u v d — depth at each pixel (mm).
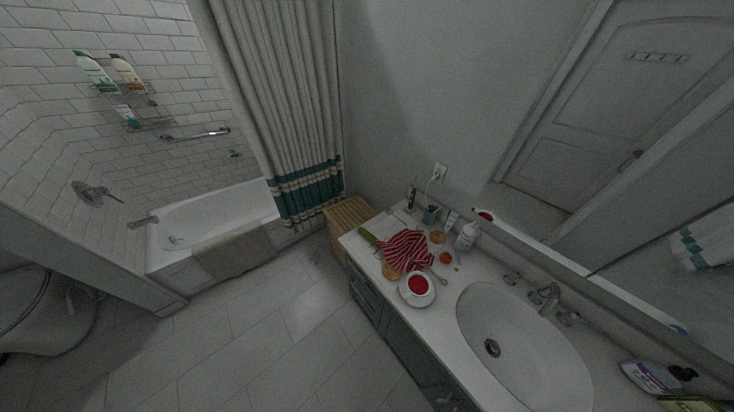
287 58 979
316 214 1782
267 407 1057
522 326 793
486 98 664
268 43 900
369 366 1214
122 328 1291
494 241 857
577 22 456
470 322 840
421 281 743
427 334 649
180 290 1375
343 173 1775
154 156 1415
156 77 1224
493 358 750
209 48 794
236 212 1968
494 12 558
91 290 1391
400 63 860
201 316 1371
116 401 1042
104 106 1155
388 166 1241
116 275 1033
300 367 1192
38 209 787
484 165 768
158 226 1445
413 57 802
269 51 919
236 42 835
